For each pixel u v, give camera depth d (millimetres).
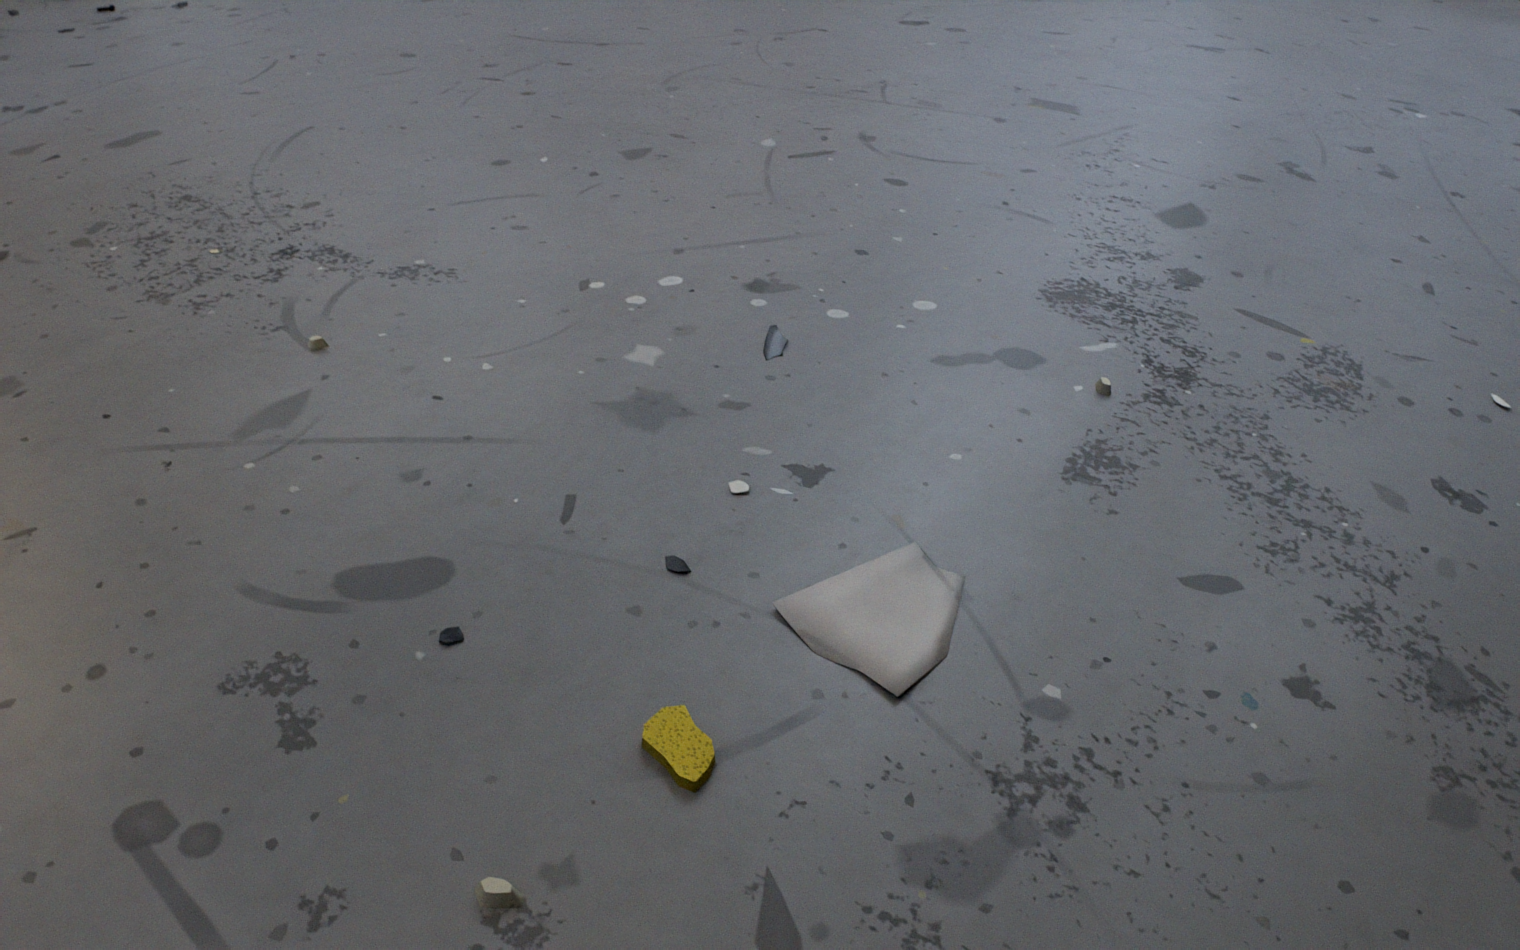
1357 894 207
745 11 928
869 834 220
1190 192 560
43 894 199
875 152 600
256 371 376
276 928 198
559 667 258
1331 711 250
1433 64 942
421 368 380
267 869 209
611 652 262
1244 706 252
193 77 740
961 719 247
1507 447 355
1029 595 284
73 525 299
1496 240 535
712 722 244
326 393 364
